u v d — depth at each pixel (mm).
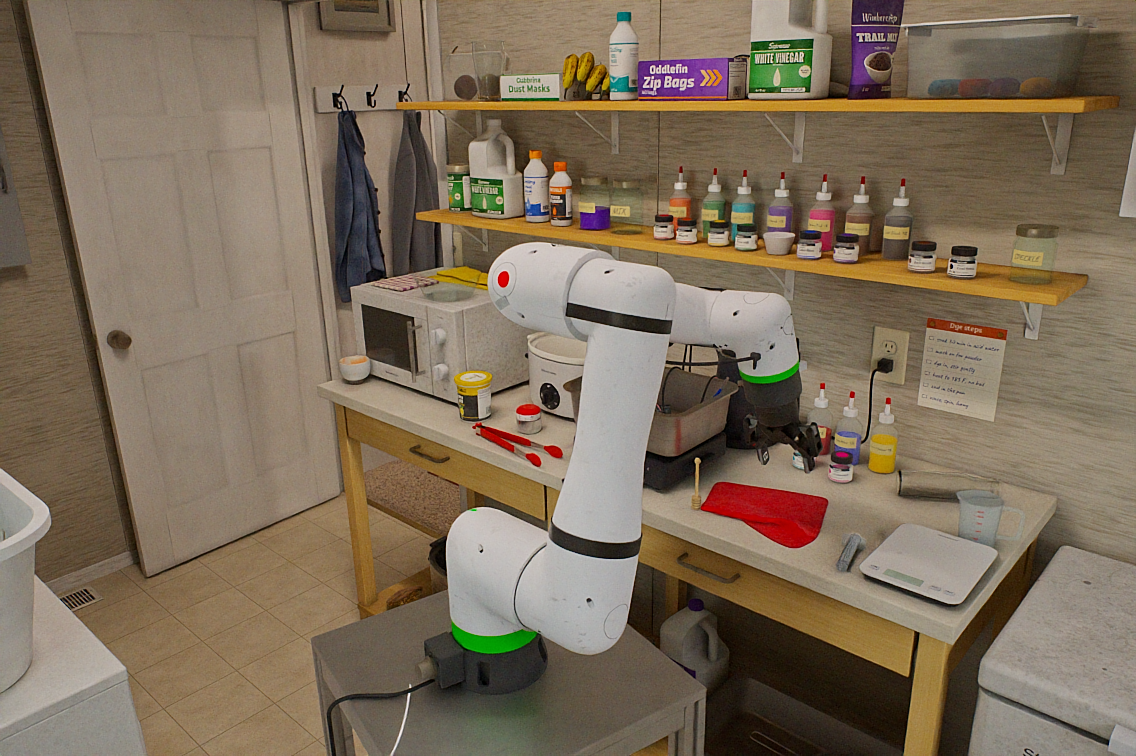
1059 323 1672
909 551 1512
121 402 2988
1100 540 1722
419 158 3751
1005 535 1595
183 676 2663
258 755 2340
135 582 3180
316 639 1408
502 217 2433
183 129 2967
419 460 2301
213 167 3081
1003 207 1686
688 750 1290
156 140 2905
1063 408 1706
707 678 2237
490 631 1246
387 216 3848
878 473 1856
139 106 2846
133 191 2883
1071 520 1750
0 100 2688
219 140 3071
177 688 2610
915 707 1466
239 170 3152
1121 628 1404
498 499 2110
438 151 2761
